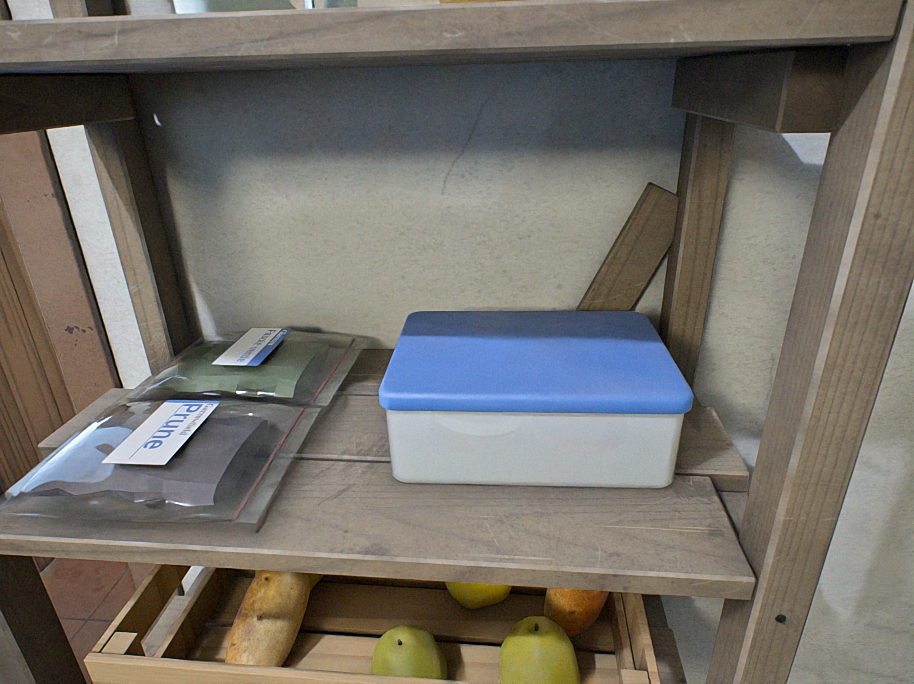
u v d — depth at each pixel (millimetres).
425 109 584
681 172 568
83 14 532
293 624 612
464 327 528
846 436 318
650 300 643
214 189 640
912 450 688
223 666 487
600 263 631
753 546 379
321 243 653
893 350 640
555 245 628
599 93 562
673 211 582
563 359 465
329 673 479
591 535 406
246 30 265
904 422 674
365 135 600
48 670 504
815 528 345
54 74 468
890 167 260
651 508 430
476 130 587
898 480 706
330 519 427
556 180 600
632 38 251
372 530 416
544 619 577
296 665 627
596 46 254
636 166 587
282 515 432
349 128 599
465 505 438
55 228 665
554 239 626
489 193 612
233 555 404
